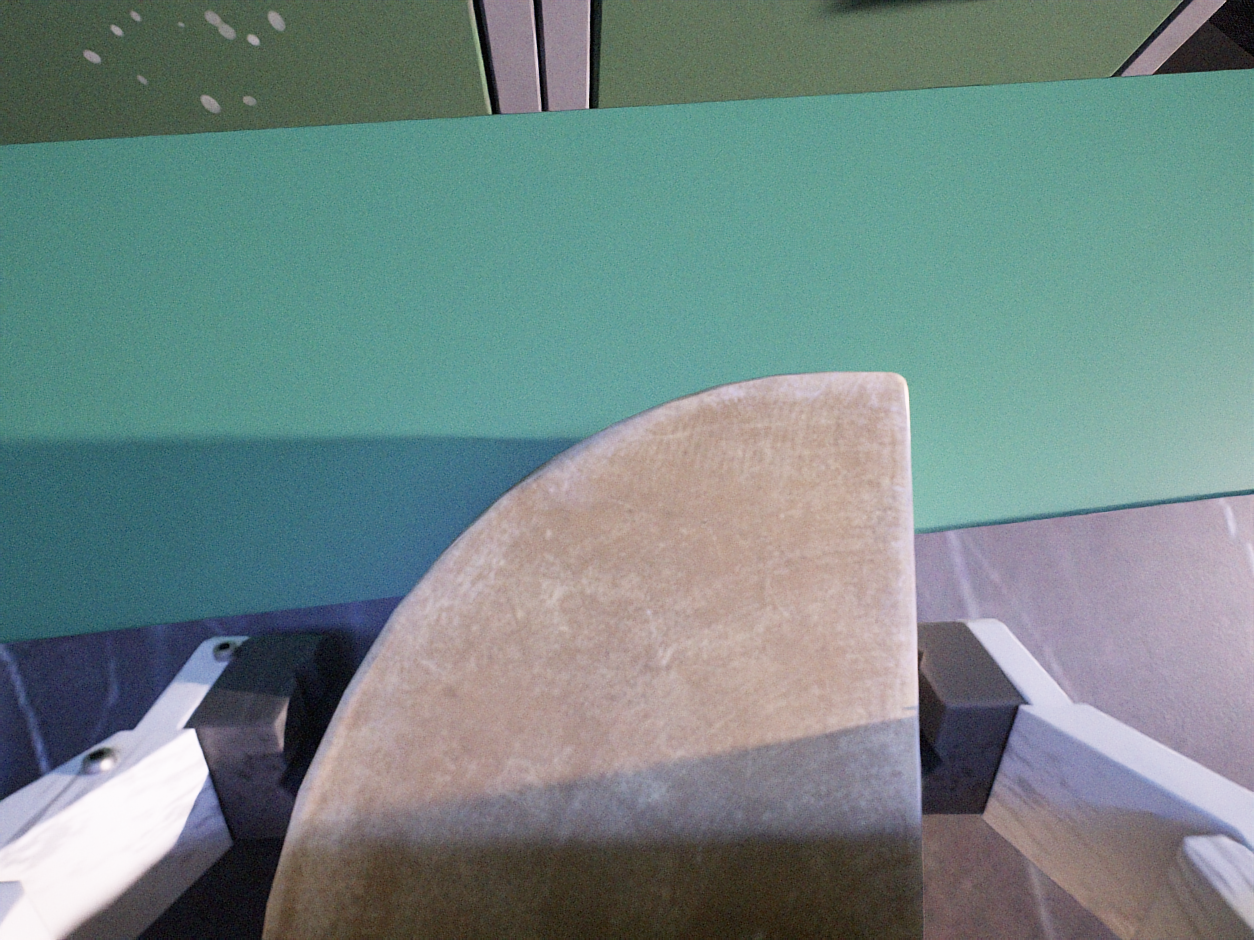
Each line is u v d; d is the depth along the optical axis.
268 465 0.111
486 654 0.077
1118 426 0.122
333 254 0.121
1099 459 0.120
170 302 0.117
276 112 0.281
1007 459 0.119
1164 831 0.065
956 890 0.099
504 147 0.128
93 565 0.106
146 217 0.120
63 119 0.270
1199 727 0.106
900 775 0.074
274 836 0.080
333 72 0.266
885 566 0.081
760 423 0.086
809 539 0.081
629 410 0.117
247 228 0.121
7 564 0.105
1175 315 0.128
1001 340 0.124
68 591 0.105
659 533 0.081
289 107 0.280
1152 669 0.108
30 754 0.096
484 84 0.283
